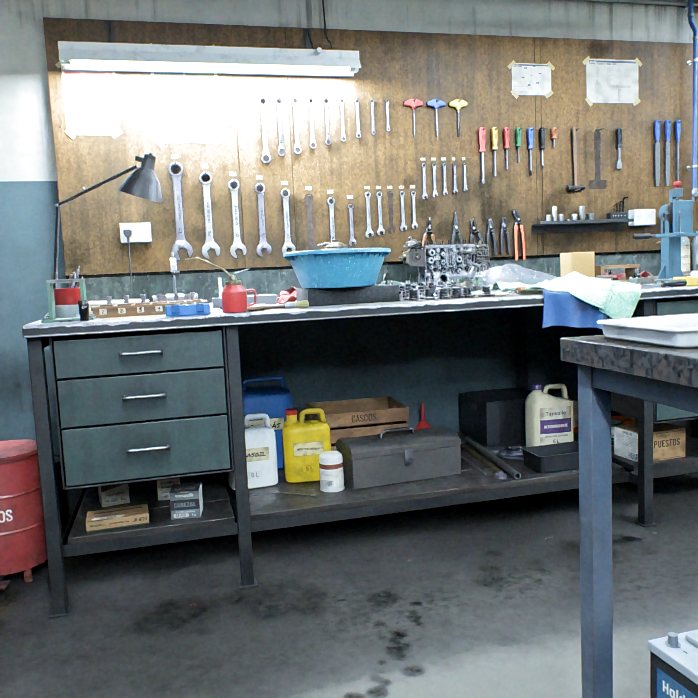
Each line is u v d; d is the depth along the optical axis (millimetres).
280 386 3147
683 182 3704
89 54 2801
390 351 3424
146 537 2340
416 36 3278
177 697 1722
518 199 3480
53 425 3071
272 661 1863
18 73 2911
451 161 3376
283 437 2764
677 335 998
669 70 3623
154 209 3059
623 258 3677
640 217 3605
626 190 3625
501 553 2492
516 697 1659
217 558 2565
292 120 3172
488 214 3448
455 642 1915
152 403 2185
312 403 3252
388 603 2157
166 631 2048
